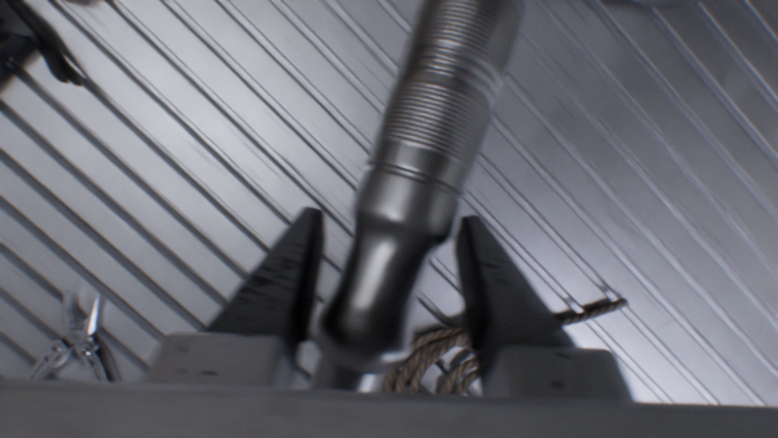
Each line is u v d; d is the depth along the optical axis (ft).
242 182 1.362
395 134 0.302
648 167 1.412
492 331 0.256
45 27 1.272
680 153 1.411
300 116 1.340
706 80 1.407
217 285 1.399
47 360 1.352
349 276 0.307
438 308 1.445
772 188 1.441
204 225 1.371
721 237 1.456
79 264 1.408
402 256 0.299
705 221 1.446
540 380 0.210
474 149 0.313
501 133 1.379
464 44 0.298
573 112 1.377
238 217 1.412
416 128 0.296
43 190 1.359
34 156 1.319
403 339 0.304
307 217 0.321
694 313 1.488
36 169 1.324
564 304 1.462
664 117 1.392
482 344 0.277
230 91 1.320
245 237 1.382
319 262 0.322
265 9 1.293
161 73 1.304
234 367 0.206
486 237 0.315
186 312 1.446
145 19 1.282
